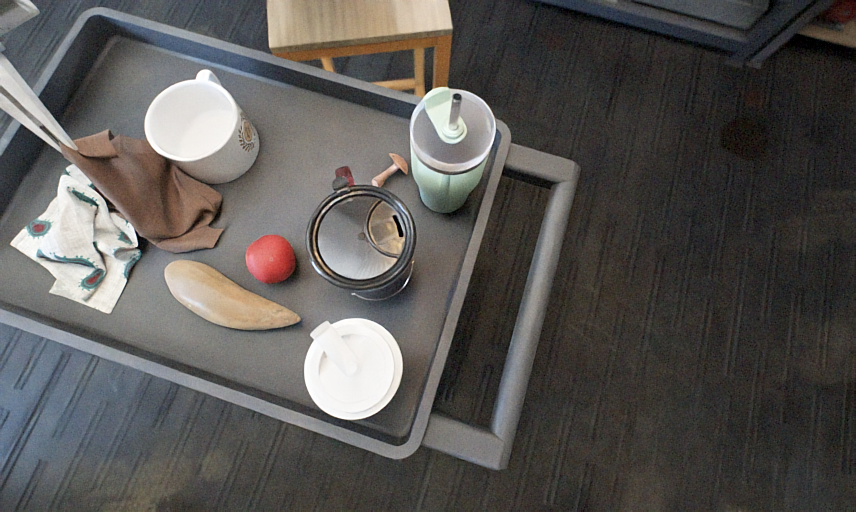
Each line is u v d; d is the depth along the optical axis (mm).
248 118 597
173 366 480
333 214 408
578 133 1479
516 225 1393
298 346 518
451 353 1288
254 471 1203
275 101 604
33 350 1284
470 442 461
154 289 535
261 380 508
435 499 1188
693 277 1352
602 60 1555
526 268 1357
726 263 1364
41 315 520
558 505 1186
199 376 473
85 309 528
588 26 1593
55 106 579
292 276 540
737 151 1464
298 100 604
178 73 614
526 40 1575
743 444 1228
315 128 593
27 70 1531
